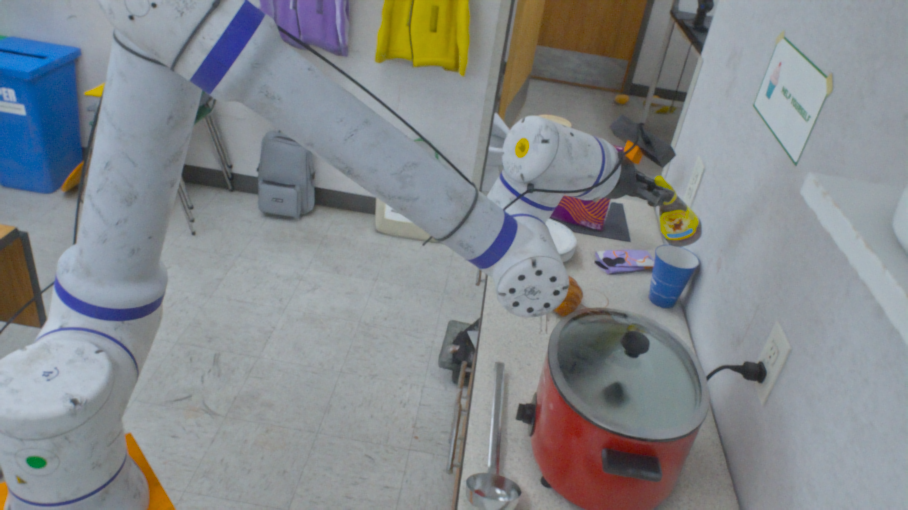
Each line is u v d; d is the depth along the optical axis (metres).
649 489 0.991
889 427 0.767
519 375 1.278
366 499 2.083
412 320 2.847
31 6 3.171
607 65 5.736
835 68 1.036
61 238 2.995
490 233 0.917
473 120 3.232
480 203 0.913
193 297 2.778
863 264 0.500
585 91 5.768
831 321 0.925
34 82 2.990
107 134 0.923
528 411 1.108
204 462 2.115
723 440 1.211
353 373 2.535
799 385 0.980
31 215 3.111
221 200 3.452
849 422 0.844
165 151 0.946
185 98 0.918
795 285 1.044
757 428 1.088
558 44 5.691
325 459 2.188
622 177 1.103
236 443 2.193
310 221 3.399
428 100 3.205
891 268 0.476
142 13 0.708
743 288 1.238
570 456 0.995
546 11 5.568
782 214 1.131
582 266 1.636
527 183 1.019
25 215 3.105
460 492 1.038
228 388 2.387
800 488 0.930
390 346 2.691
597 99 5.632
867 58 0.949
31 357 0.967
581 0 5.498
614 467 0.922
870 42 0.949
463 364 1.637
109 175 0.946
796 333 1.015
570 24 5.600
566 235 1.679
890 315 0.458
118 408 1.005
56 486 0.954
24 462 0.923
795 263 1.056
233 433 2.225
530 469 1.093
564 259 1.613
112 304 1.031
